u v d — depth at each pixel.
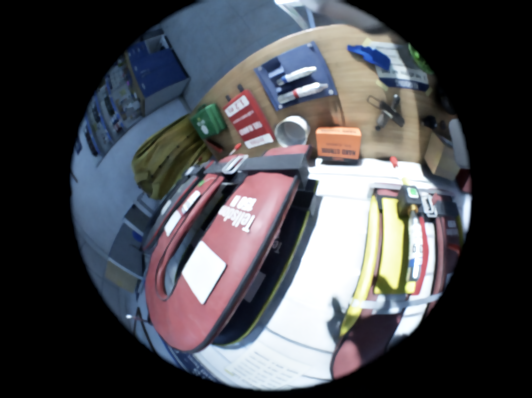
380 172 0.291
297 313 0.154
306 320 0.135
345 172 0.364
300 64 0.219
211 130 0.531
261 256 0.121
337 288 0.163
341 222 0.263
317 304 0.155
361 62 0.128
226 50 0.677
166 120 1.370
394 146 0.251
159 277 0.139
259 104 0.401
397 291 0.064
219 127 0.523
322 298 0.161
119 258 0.250
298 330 0.121
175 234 0.210
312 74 0.233
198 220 0.529
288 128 0.429
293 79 0.257
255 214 0.151
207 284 0.097
